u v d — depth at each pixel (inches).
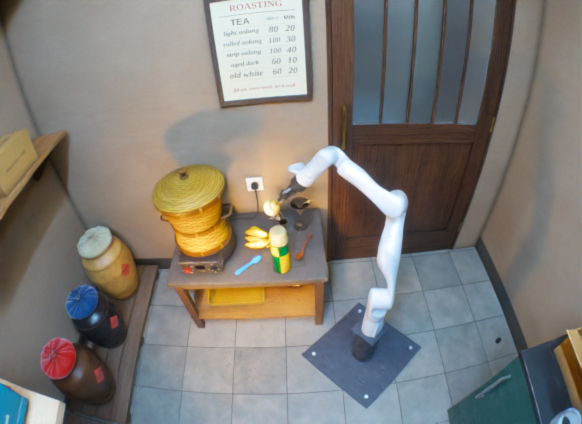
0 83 42.79
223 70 52.88
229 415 59.22
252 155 65.99
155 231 79.89
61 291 63.82
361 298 80.11
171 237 81.48
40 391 46.77
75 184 68.51
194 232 57.91
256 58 51.73
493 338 66.21
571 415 22.70
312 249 66.50
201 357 69.97
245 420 58.37
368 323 56.06
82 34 45.26
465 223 81.52
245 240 69.40
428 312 74.79
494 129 61.84
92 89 53.20
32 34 42.53
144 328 75.68
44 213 60.57
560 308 47.94
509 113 58.89
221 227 61.69
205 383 64.97
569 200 46.49
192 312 70.54
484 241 82.68
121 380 61.65
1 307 42.43
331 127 62.14
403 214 48.39
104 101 55.31
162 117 59.02
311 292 76.16
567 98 42.89
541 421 24.44
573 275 44.88
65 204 69.29
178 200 52.92
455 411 49.48
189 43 49.65
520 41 47.44
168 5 44.47
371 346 60.71
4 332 41.57
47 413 28.59
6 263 46.16
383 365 65.49
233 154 65.64
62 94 52.78
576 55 37.01
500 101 57.09
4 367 38.57
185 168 54.93
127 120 58.72
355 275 85.45
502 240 72.99
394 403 58.80
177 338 73.75
